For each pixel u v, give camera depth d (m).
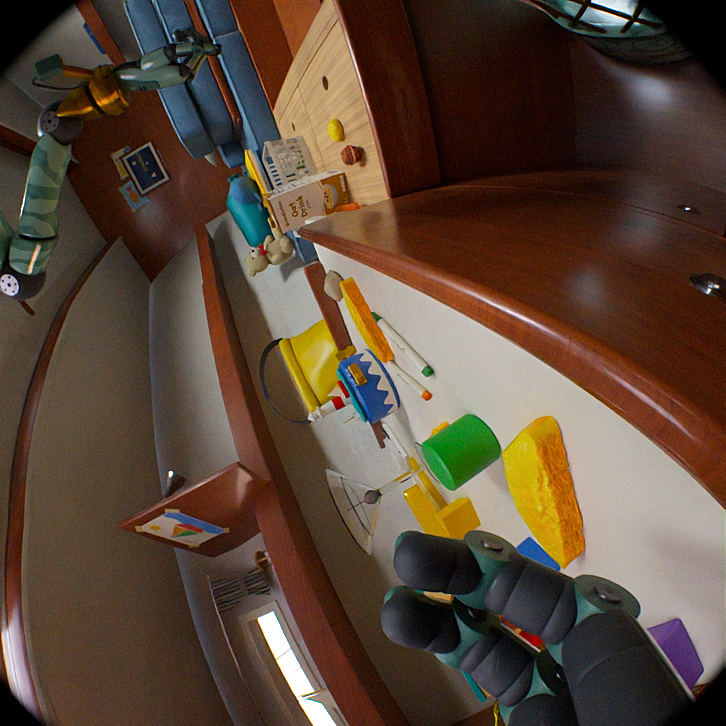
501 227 0.100
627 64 0.153
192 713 0.344
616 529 0.070
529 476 0.098
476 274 0.073
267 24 0.405
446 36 0.196
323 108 0.384
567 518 0.088
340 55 0.245
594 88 0.250
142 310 1.423
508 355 0.099
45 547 0.339
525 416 0.106
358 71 0.205
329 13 0.186
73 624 0.280
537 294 0.058
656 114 0.181
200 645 0.582
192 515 0.532
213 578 0.702
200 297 1.312
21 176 0.544
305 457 0.774
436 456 0.140
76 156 0.896
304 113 0.460
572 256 0.067
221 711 0.419
